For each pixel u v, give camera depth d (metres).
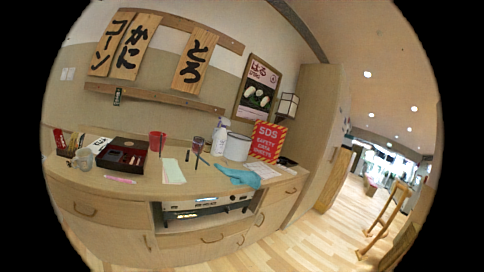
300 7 0.869
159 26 0.448
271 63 1.022
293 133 1.256
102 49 0.254
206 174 0.553
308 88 1.147
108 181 0.229
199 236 0.470
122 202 0.235
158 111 0.649
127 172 0.323
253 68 0.922
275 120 1.251
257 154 1.016
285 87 1.218
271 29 0.896
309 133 1.110
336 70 0.884
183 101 0.710
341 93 0.920
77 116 0.268
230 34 0.729
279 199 0.802
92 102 0.342
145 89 0.560
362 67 1.321
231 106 0.935
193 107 0.760
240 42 0.795
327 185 1.694
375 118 2.909
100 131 0.412
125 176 0.303
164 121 0.689
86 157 0.174
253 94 1.000
